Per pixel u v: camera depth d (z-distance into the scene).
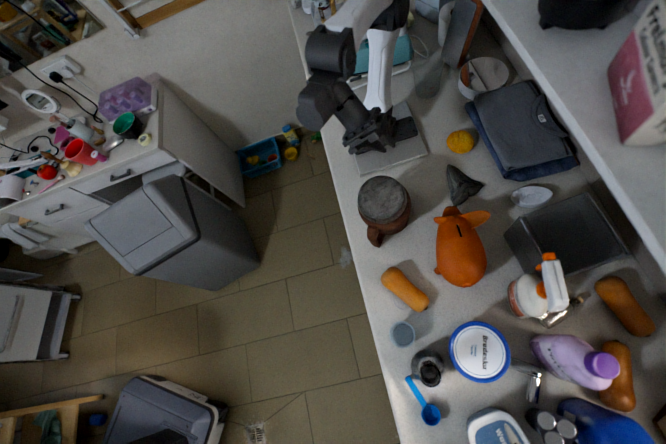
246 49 1.532
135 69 1.490
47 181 1.494
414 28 1.124
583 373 0.512
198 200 1.574
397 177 0.931
